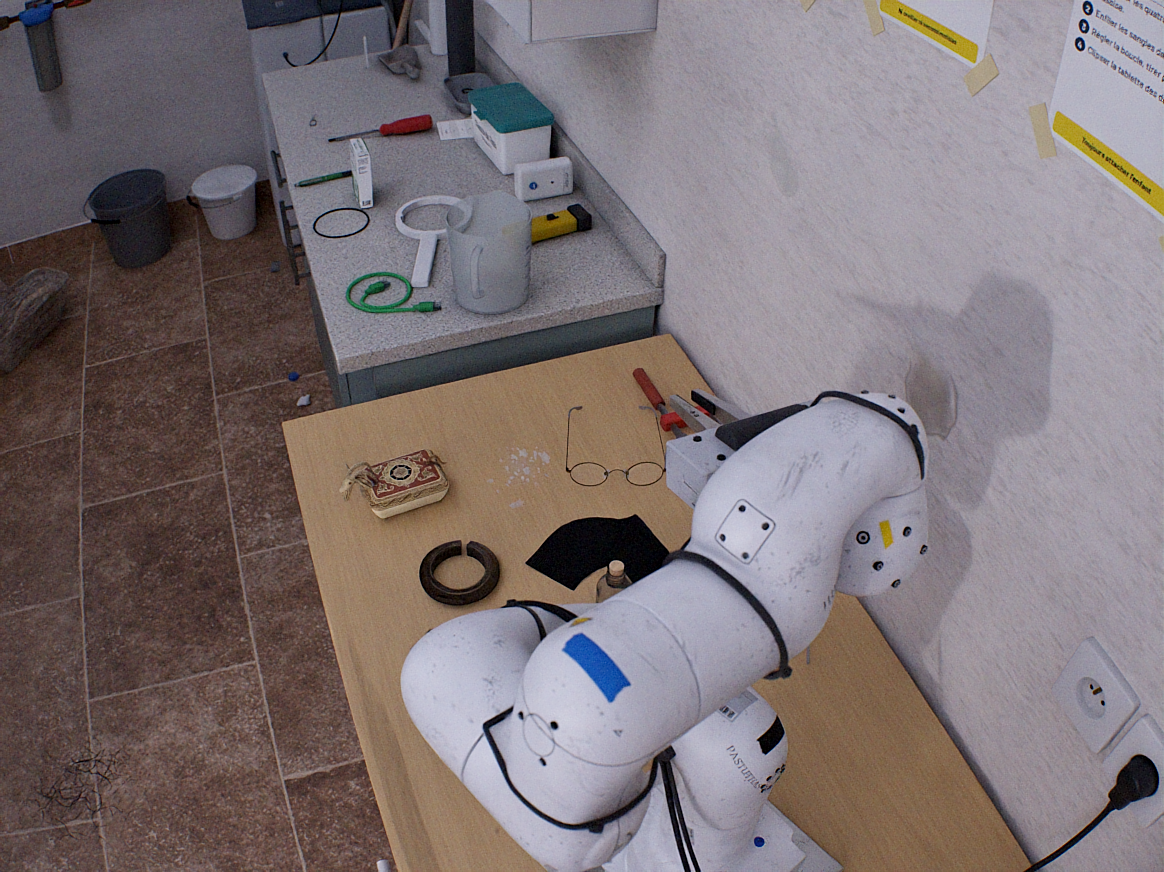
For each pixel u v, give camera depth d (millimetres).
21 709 1872
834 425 536
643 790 489
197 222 3339
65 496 2348
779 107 1033
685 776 674
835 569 509
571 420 1314
